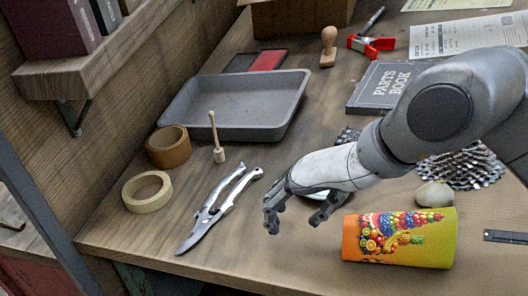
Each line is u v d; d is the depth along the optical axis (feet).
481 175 2.003
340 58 3.075
